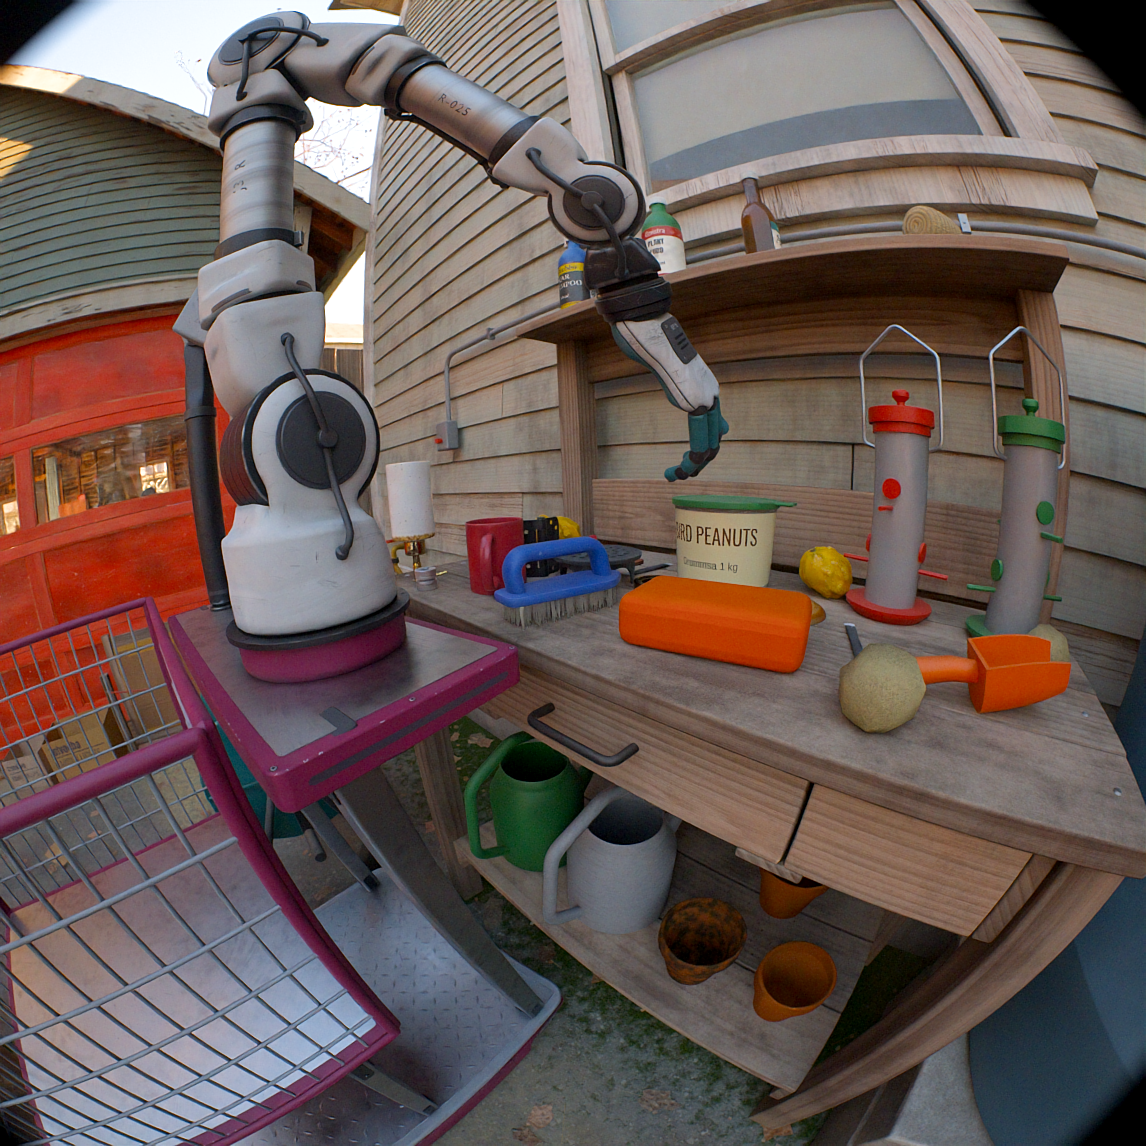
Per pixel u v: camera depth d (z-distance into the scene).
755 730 0.253
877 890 0.214
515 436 1.213
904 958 0.545
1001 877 0.139
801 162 0.403
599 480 0.936
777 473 0.706
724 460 0.781
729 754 0.300
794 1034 0.362
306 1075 0.195
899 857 0.202
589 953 0.585
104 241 0.845
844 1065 0.217
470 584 0.605
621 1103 0.411
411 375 1.597
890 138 0.269
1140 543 0.217
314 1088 0.184
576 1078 0.474
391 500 0.630
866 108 0.454
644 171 0.714
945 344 0.376
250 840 0.180
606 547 0.648
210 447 0.449
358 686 0.291
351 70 0.141
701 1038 0.399
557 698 0.442
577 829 0.552
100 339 1.111
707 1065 0.463
